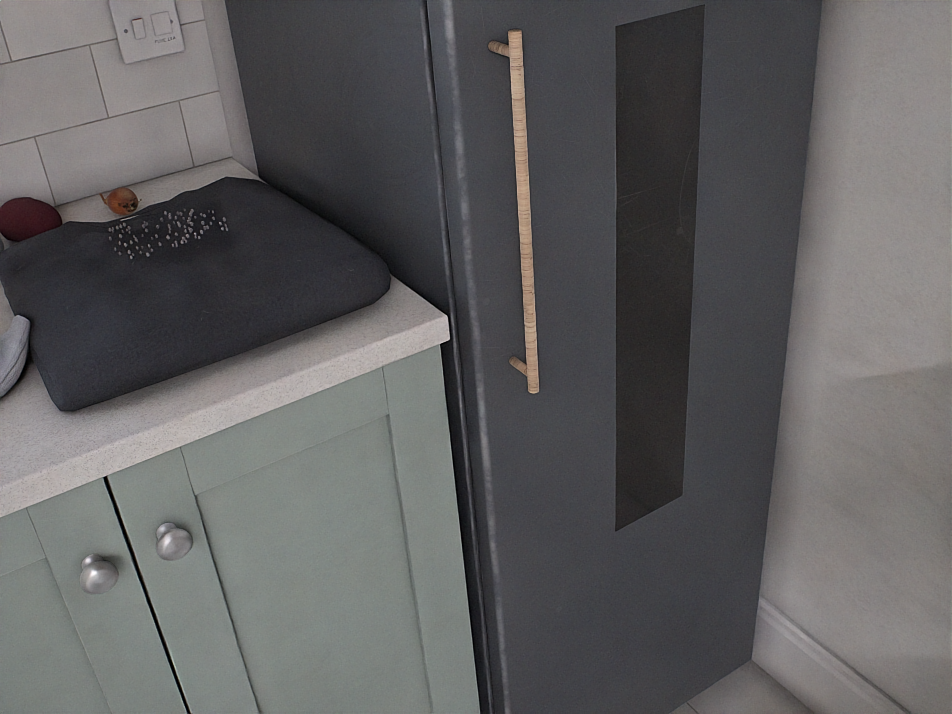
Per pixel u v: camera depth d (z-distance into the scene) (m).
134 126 1.362
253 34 1.282
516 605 1.263
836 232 1.263
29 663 0.940
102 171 1.363
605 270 1.099
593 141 1.012
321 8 1.076
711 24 1.034
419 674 1.268
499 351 1.062
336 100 1.127
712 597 1.526
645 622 1.449
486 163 0.950
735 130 1.120
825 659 1.561
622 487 1.280
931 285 1.167
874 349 1.276
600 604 1.366
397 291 1.062
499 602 1.243
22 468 0.840
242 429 0.955
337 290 0.990
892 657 1.443
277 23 1.199
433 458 1.111
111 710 1.009
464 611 1.252
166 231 1.107
